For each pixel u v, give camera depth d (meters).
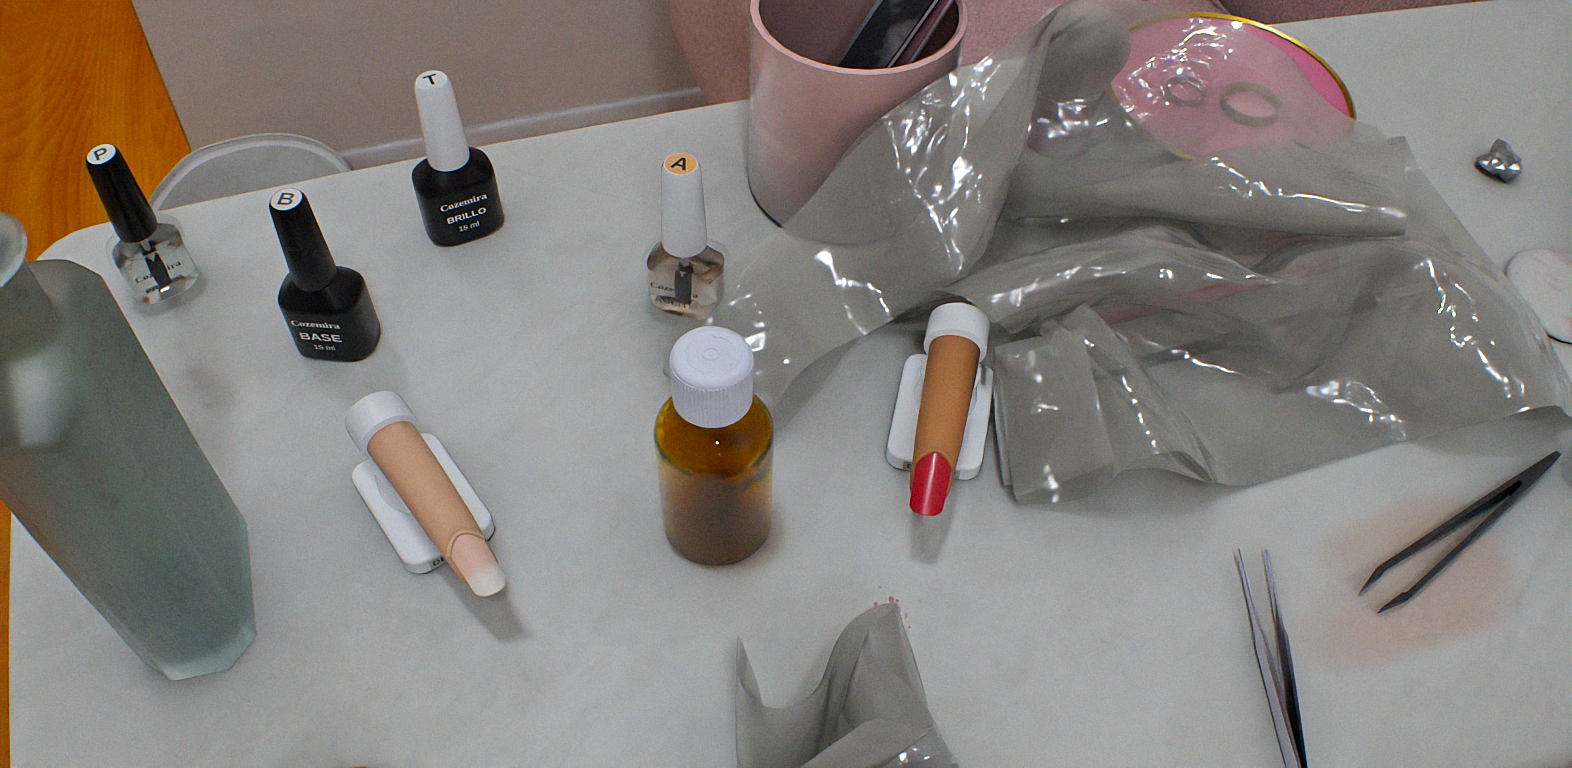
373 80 1.468
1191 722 0.433
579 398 0.499
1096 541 0.473
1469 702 0.440
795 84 0.483
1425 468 0.498
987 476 0.487
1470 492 0.492
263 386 0.495
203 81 1.392
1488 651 0.452
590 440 0.488
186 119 1.426
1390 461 0.499
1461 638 0.455
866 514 0.475
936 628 0.450
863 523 0.473
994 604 0.456
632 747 0.420
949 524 0.474
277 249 0.536
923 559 0.465
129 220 0.475
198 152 1.356
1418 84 0.635
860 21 0.543
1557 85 0.645
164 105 1.678
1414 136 0.612
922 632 0.449
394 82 1.480
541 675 0.433
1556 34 0.672
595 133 0.583
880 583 0.459
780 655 0.441
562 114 1.590
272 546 0.455
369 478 0.463
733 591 0.455
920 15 0.492
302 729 0.416
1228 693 0.440
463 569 0.414
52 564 0.445
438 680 0.429
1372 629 0.456
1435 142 0.610
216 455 0.476
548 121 1.590
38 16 1.788
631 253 0.542
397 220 0.548
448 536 0.417
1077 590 0.461
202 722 0.415
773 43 0.478
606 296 0.528
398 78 1.477
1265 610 0.459
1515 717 0.437
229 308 0.517
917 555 0.466
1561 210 0.588
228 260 0.531
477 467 0.479
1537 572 0.472
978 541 0.470
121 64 1.726
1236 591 0.463
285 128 1.483
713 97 1.073
